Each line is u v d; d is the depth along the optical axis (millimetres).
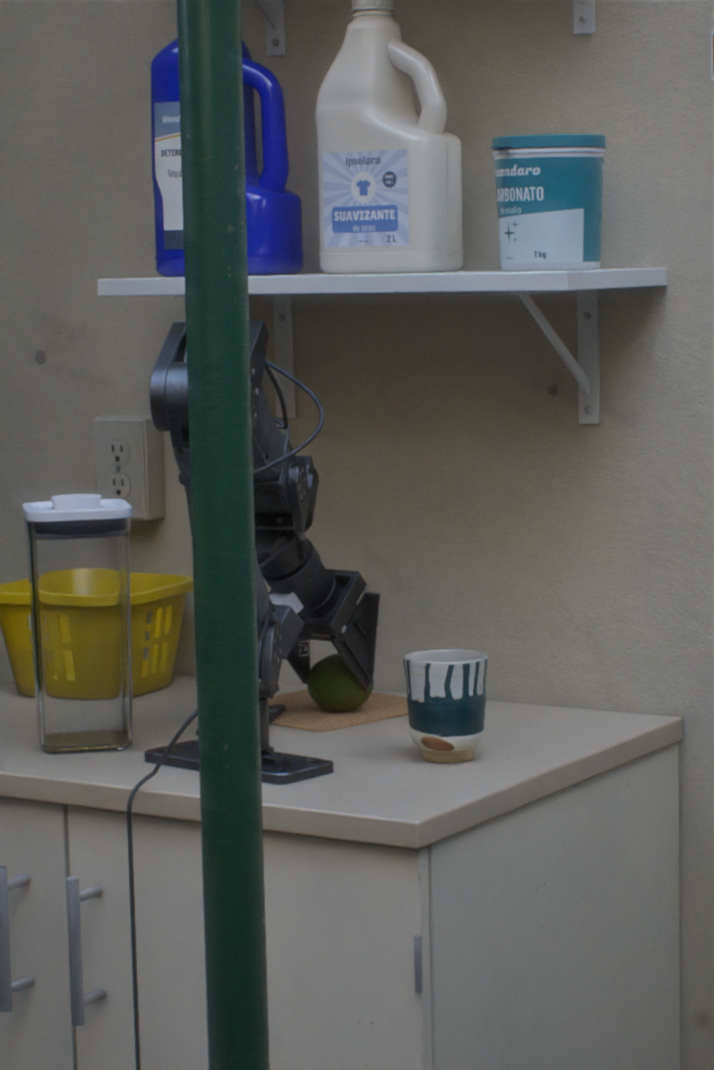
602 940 2446
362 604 2589
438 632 2723
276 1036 2244
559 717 2582
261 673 2337
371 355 2731
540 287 2362
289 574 2530
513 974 2292
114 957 2335
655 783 2533
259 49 2764
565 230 2423
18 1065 2415
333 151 2547
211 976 1687
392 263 2518
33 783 2349
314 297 2762
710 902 2583
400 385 2715
